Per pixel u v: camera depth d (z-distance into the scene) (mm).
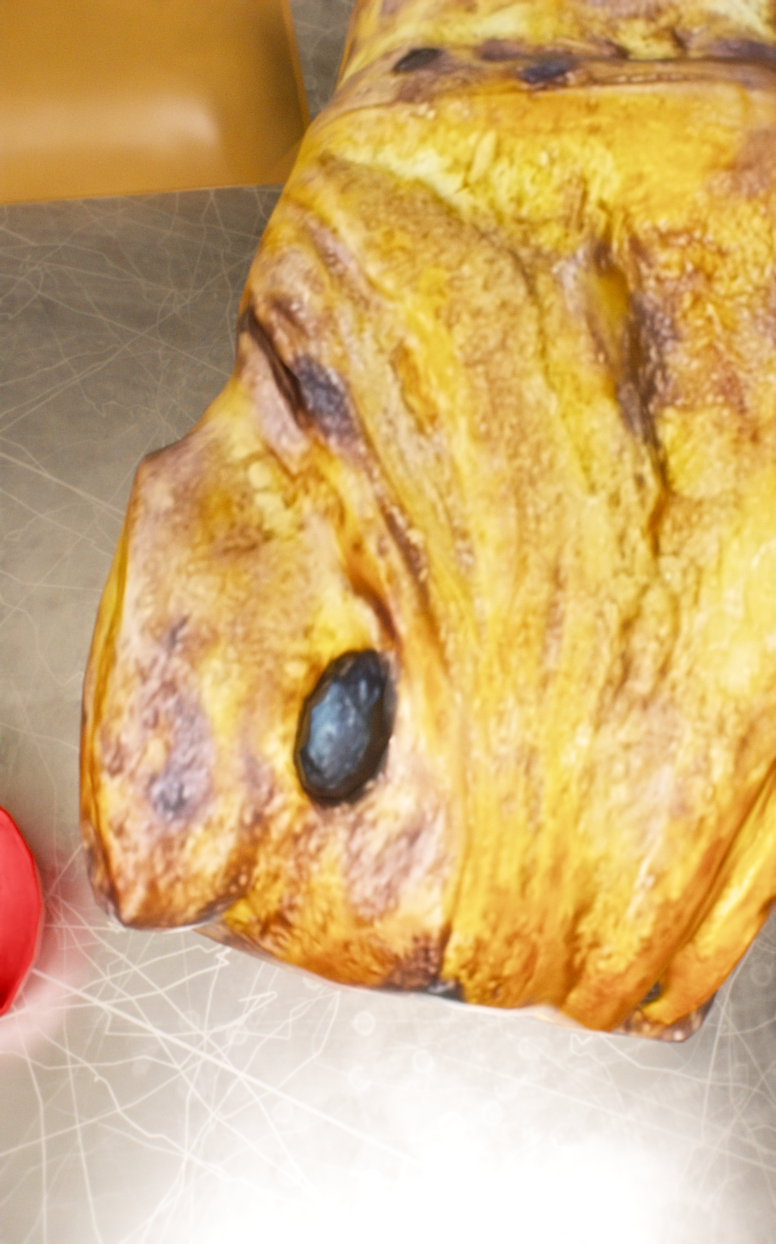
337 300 137
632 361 137
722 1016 249
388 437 132
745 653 133
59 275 291
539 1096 240
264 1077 236
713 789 133
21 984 208
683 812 132
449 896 129
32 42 283
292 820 133
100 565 268
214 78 289
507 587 128
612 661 131
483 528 129
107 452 277
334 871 132
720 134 143
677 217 145
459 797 127
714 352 140
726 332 140
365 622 131
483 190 140
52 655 260
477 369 131
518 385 131
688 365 140
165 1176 228
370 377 134
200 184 303
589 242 139
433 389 133
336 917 133
